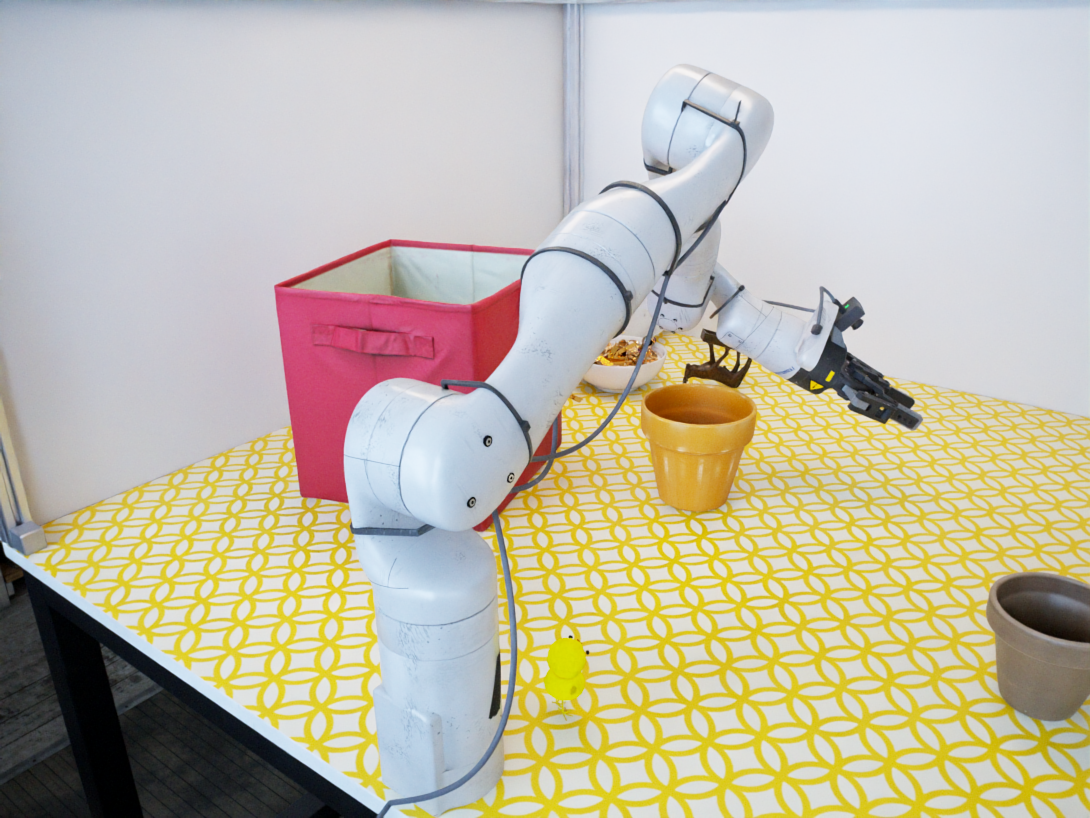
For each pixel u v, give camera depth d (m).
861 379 1.119
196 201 1.184
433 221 1.547
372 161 1.409
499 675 0.696
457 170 1.567
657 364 1.472
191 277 1.203
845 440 1.325
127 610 0.944
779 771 0.731
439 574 0.635
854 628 0.906
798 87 1.508
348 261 1.207
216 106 1.176
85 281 1.089
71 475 1.128
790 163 1.557
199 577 1.002
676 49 1.617
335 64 1.312
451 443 0.575
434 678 0.650
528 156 1.712
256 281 1.287
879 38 1.407
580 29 1.708
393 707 0.676
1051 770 0.725
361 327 1.040
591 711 0.799
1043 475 1.214
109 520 1.121
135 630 0.912
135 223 1.123
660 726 0.781
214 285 1.234
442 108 1.505
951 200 1.418
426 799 0.649
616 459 1.273
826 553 1.038
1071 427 1.360
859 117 1.464
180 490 1.195
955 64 1.354
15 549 1.058
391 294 1.319
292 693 0.823
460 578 0.636
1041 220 1.350
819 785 0.716
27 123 0.995
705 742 0.762
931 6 1.349
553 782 0.723
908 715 0.789
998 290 1.417
